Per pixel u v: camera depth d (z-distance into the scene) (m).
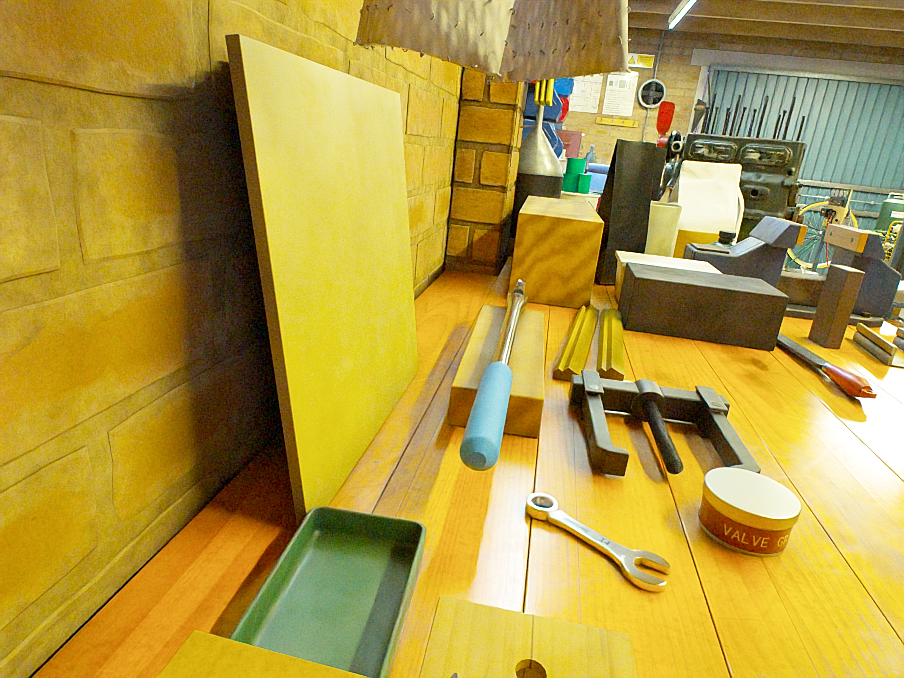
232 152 0.370
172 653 0.280
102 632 0.287
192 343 0.358
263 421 0.475
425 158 0.894
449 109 1.014
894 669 0.316
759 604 0.353
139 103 0.286
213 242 0.366
